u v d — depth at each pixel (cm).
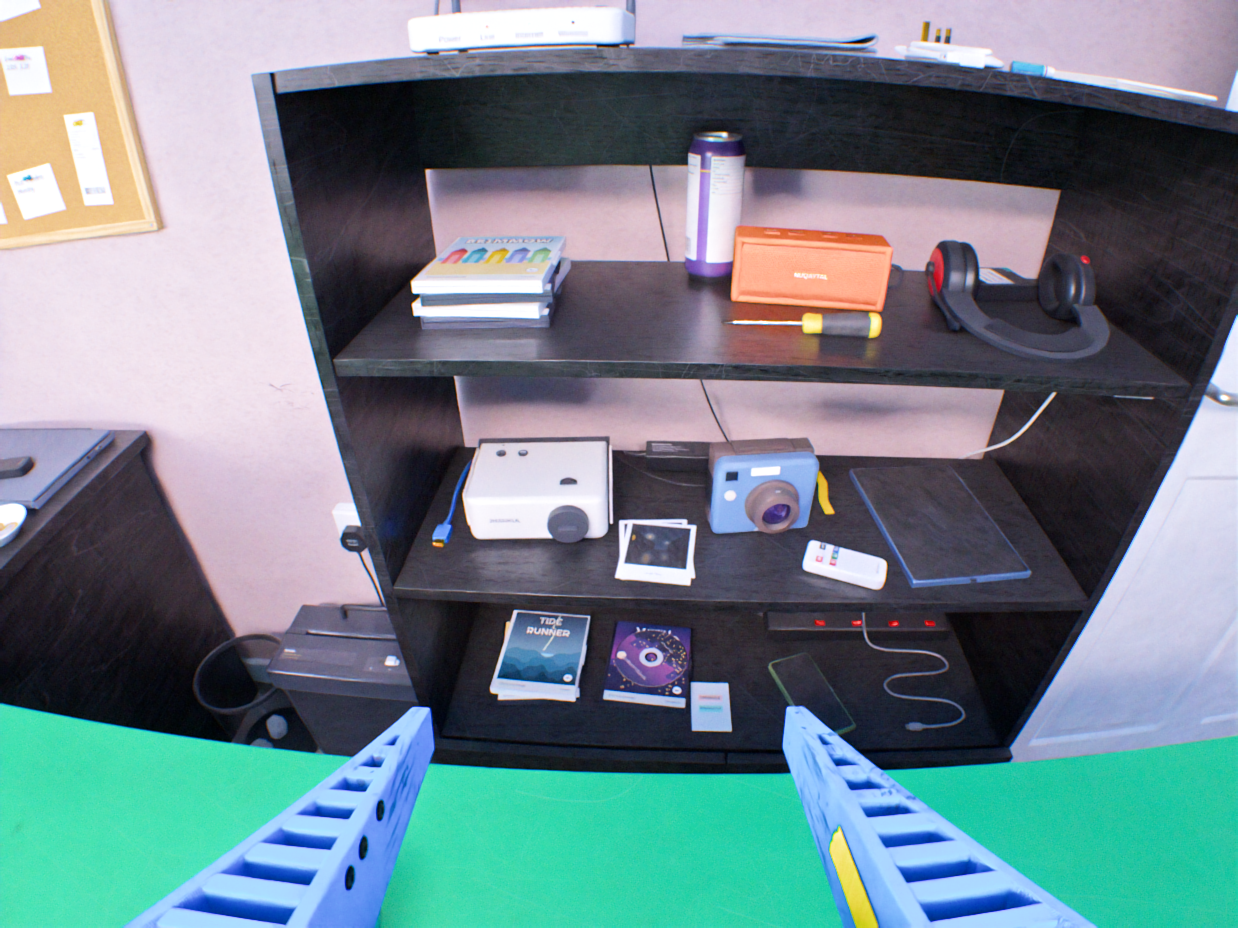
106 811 38.1
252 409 109.1
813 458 80.7
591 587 78.1
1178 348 59.2
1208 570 85.3
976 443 105.4
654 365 60.2
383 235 71.7
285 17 74.5
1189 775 39.3
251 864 8.5
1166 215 59.7
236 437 112.7
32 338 102.6
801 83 74.1
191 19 74.2
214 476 118.1
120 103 78.7
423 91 76.7
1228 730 111.5
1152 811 37.5
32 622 85.6
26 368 106.2
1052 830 37.5
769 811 40.3
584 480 83.9
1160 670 98.8
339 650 117.9
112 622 103.4
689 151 71.9
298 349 102.2
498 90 76.4
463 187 87.0
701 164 70.8
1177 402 59.6
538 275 65.0
